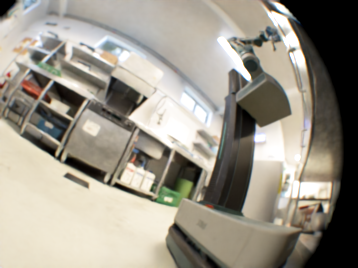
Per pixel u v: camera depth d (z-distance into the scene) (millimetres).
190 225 347
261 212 697
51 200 382
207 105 3327
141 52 2441
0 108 1025
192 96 3221
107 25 1904
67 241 226
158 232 606
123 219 615
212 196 458
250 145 519
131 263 261
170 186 2533
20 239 105
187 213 406
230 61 1955
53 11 1065
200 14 1250
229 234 188
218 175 484
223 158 499
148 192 1581
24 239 116
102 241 322
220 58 2017
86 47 1613
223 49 1781
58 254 158
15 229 116
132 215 748
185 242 327
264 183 807
